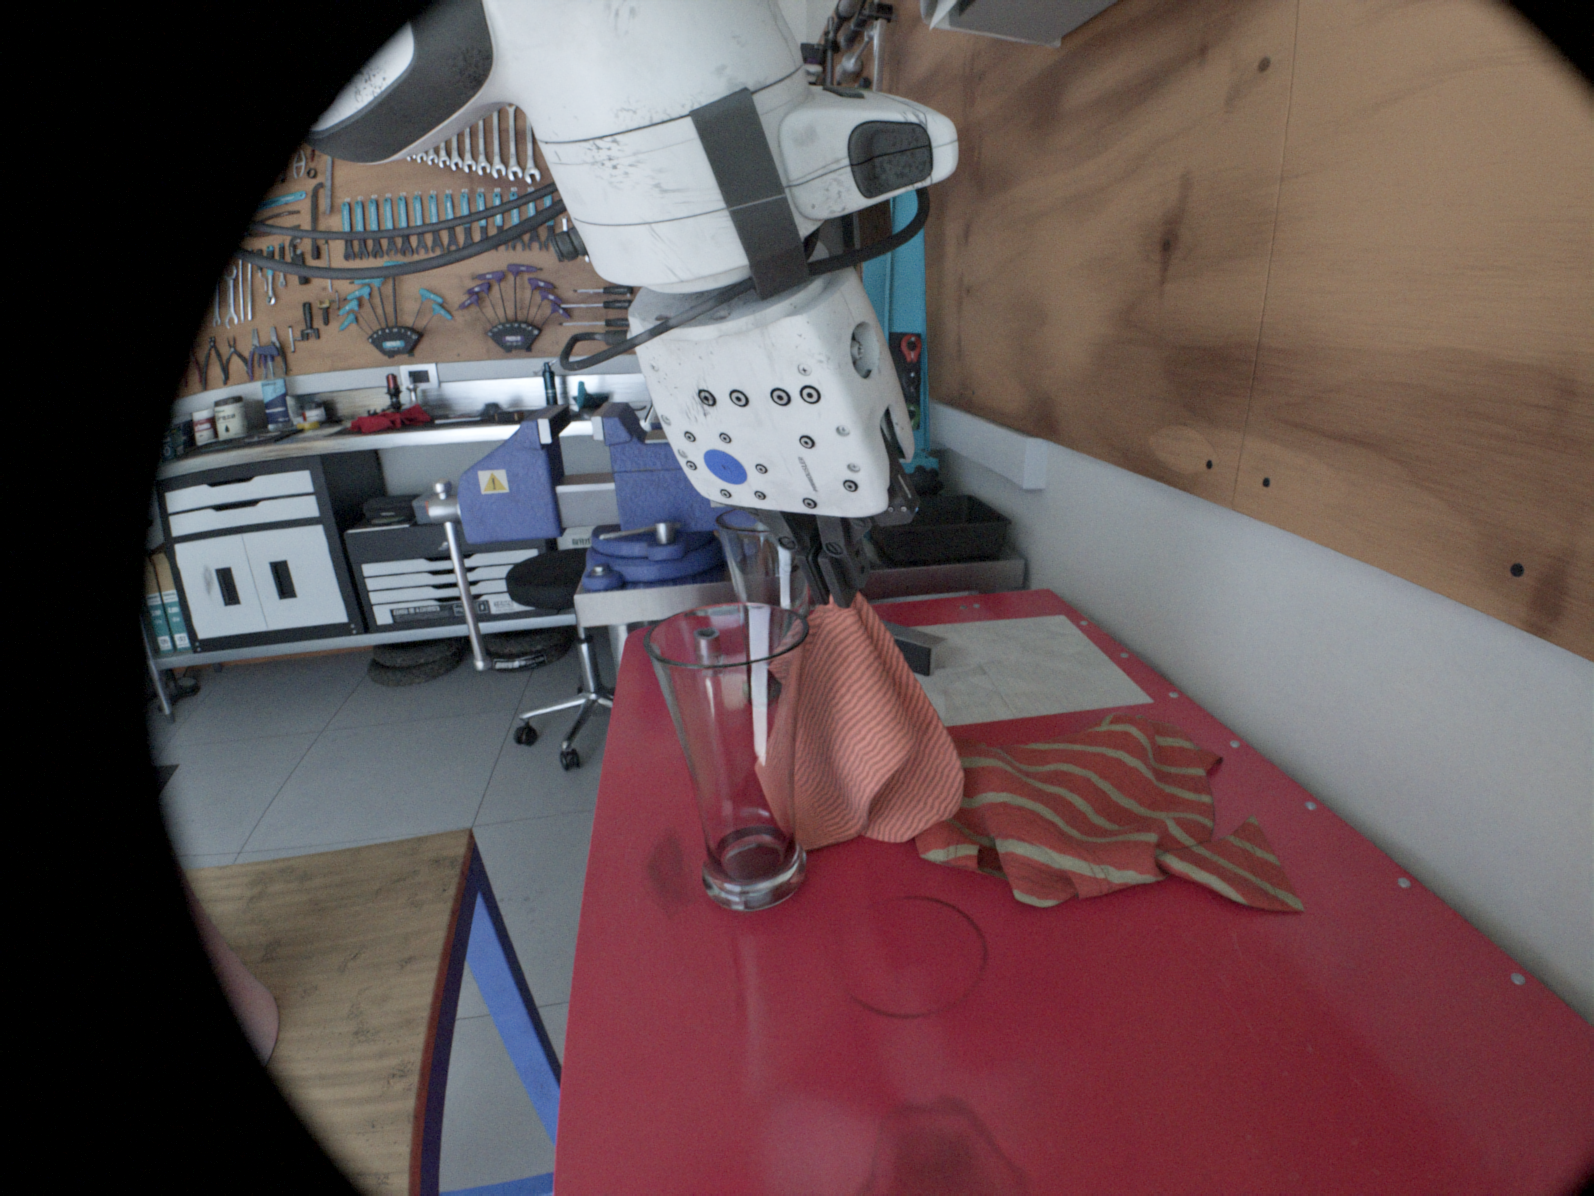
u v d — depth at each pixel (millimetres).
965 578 964
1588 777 347
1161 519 699
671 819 462
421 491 2396
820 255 260
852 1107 293
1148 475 681
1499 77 316
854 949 373
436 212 2054
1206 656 655
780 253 219
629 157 186
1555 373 327
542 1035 743
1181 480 634
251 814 1612
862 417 276
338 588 2016
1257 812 494
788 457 292
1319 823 483
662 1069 302
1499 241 342
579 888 1522
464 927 576
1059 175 769
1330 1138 281
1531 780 379
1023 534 1012
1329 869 441
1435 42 345
